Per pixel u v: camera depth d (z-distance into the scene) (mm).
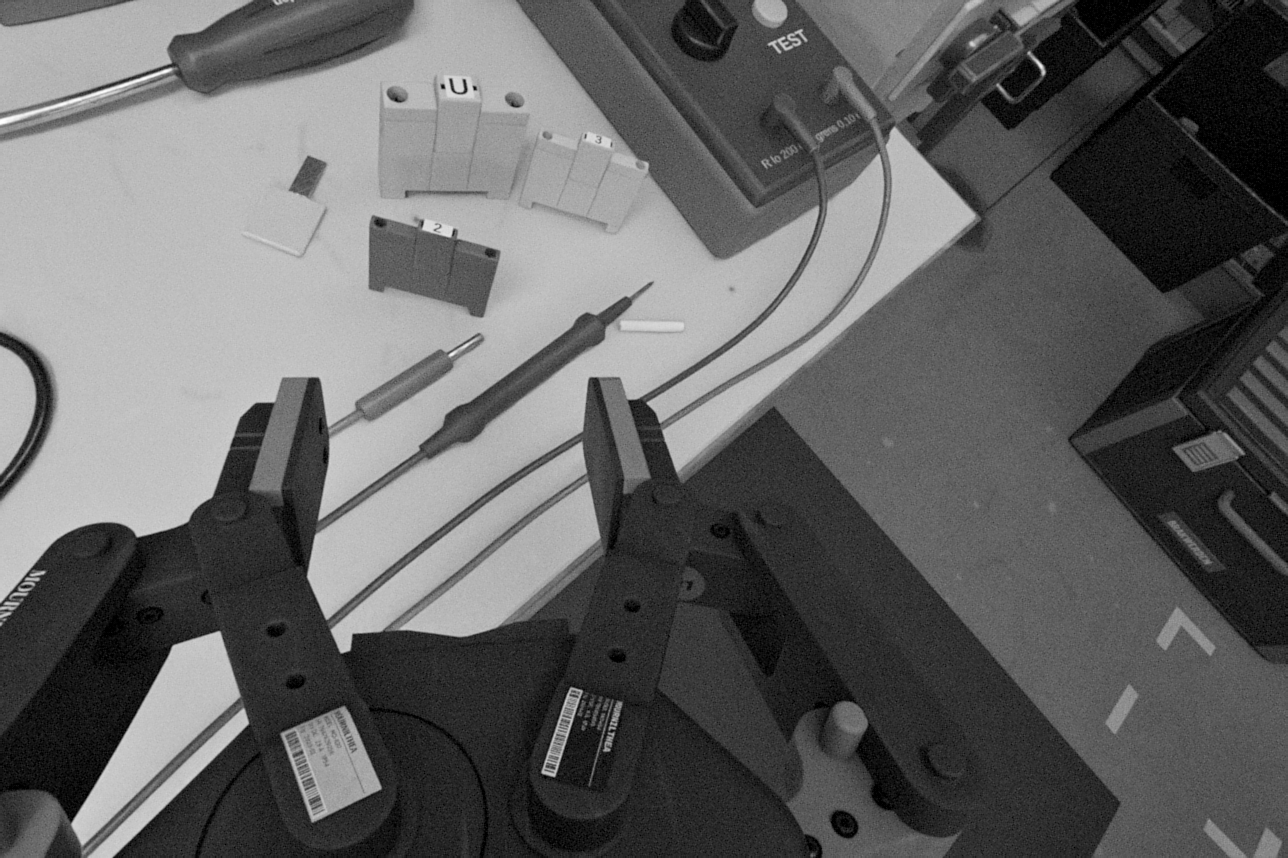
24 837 94
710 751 105
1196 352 1552
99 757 115
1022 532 1520
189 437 285
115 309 293
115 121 317
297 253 318
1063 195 1900
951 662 1374
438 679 108
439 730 102
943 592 1422
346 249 328
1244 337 1462
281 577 112
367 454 302
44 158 304
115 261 299
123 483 274
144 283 299
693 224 378
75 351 284
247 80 341
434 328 328
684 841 95
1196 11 2288
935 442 1532
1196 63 2006
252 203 323
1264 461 1368
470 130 312
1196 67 2011
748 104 355
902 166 444
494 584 299
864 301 402
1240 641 1586
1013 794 1323
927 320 1634
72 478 270
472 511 303
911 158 449
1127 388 1660
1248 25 1918
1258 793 1471
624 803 90
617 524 154
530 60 391
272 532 125
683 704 1211
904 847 106
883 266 414
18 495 264
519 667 111
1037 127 1960
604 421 160
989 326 1680
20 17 317
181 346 295
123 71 326
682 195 374
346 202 335
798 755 113
